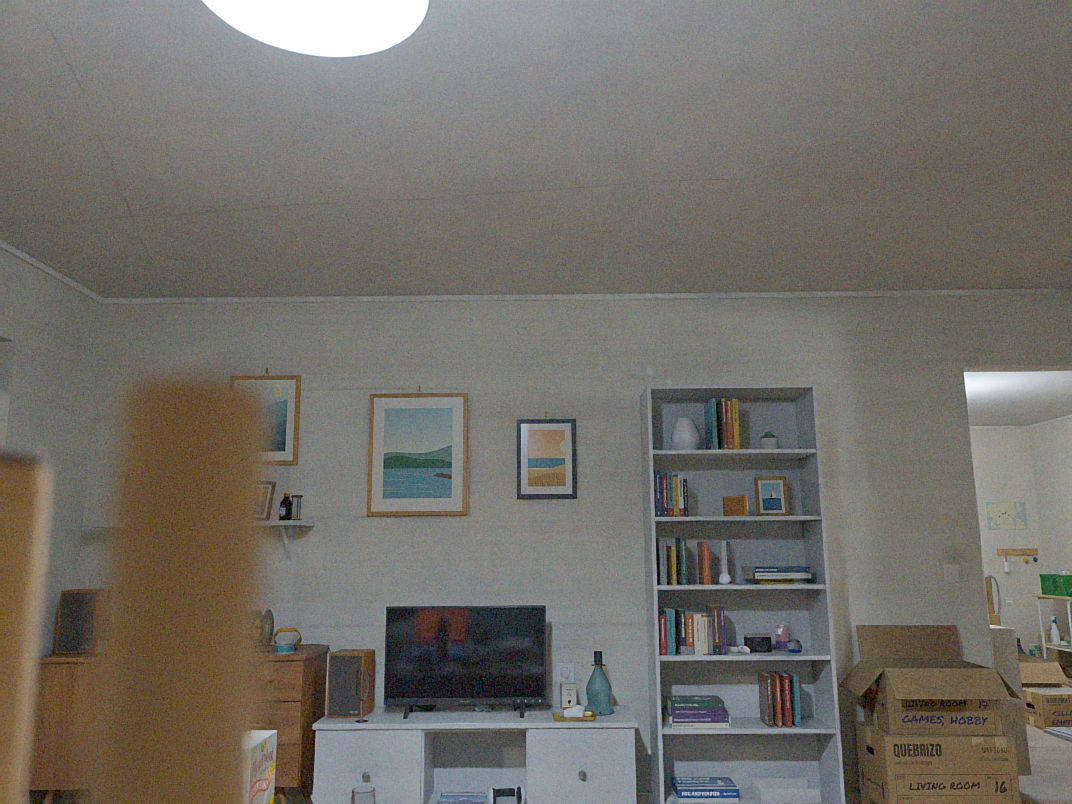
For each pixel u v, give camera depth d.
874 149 2.790
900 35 2.175
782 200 3.189
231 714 0.136
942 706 3.614
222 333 4.317
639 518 4.131
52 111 2.518
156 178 2.966
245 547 0.142
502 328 4.309
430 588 4.081
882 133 2.684
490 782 3.890
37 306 3.801
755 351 4.275
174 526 0.136
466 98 2.454
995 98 2.484
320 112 2.528
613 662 4.012
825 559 3.779
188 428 0.139
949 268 3.982
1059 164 2.916
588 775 3.544
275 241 3.568
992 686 3.558
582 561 4.097
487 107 2.505
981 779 3.557
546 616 4.052
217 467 0.140
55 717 3.586
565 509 4.142
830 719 3.722
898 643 3.978
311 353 4.294
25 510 0.278
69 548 4.037
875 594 4.057
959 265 3.942
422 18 1.387
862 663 3.900
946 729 3.597
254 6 1.416
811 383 4.243
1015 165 2.919
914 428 4.198
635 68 2.309
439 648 3.798
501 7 2.047
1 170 2.902
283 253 3.712
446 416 4.210
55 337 3.936
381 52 2.227
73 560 4.070
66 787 3.536
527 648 3.795
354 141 2.706
